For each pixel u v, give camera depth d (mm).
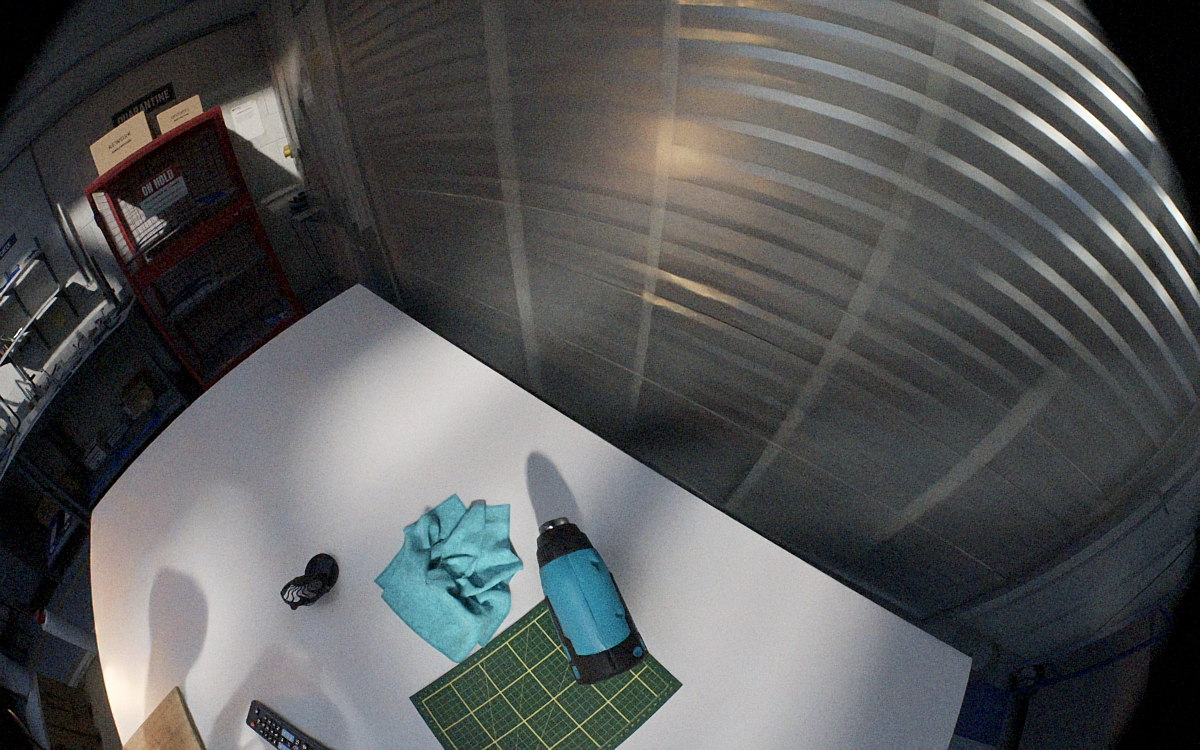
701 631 421
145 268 1041
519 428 664
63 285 665
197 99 898
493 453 628
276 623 398
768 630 410
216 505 527
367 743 303
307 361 821
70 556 762
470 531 514
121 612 303
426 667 390
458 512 550
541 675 389
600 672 245
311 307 2443
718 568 480
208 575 426
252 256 1780
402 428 667
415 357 807
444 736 325
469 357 799
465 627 417
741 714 336
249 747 244
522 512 553
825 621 403
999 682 545
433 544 499
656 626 431
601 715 352
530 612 448
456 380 751
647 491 573
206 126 1186
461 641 405
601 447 632
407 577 449
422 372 772
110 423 1313
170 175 938
